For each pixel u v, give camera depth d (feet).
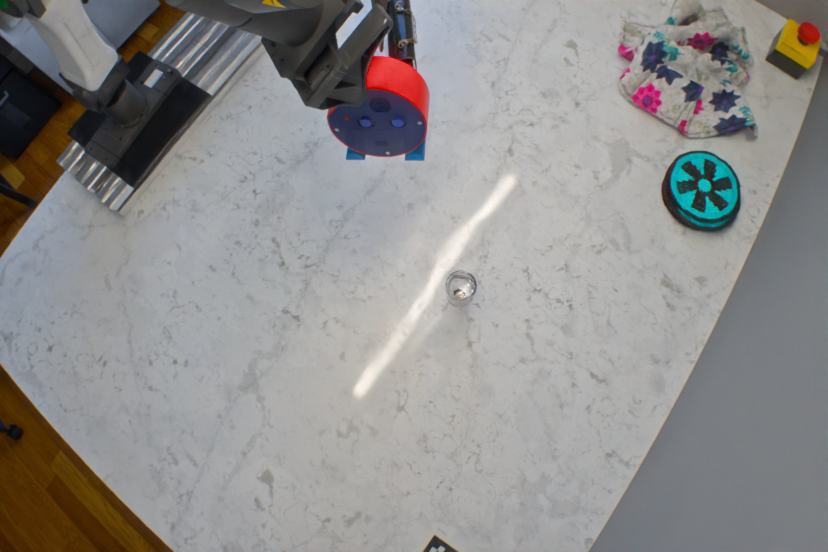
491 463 1.914
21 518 4.637
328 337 2.101
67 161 2.334
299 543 1.871
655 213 2.159
